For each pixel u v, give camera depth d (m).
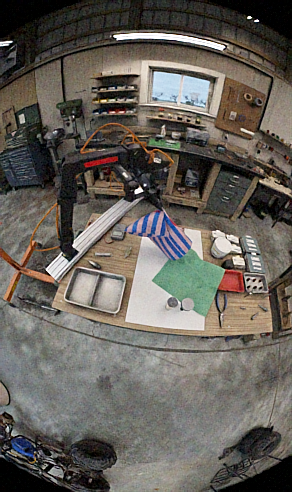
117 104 1.509
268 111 1.073
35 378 0.822
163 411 0.786
